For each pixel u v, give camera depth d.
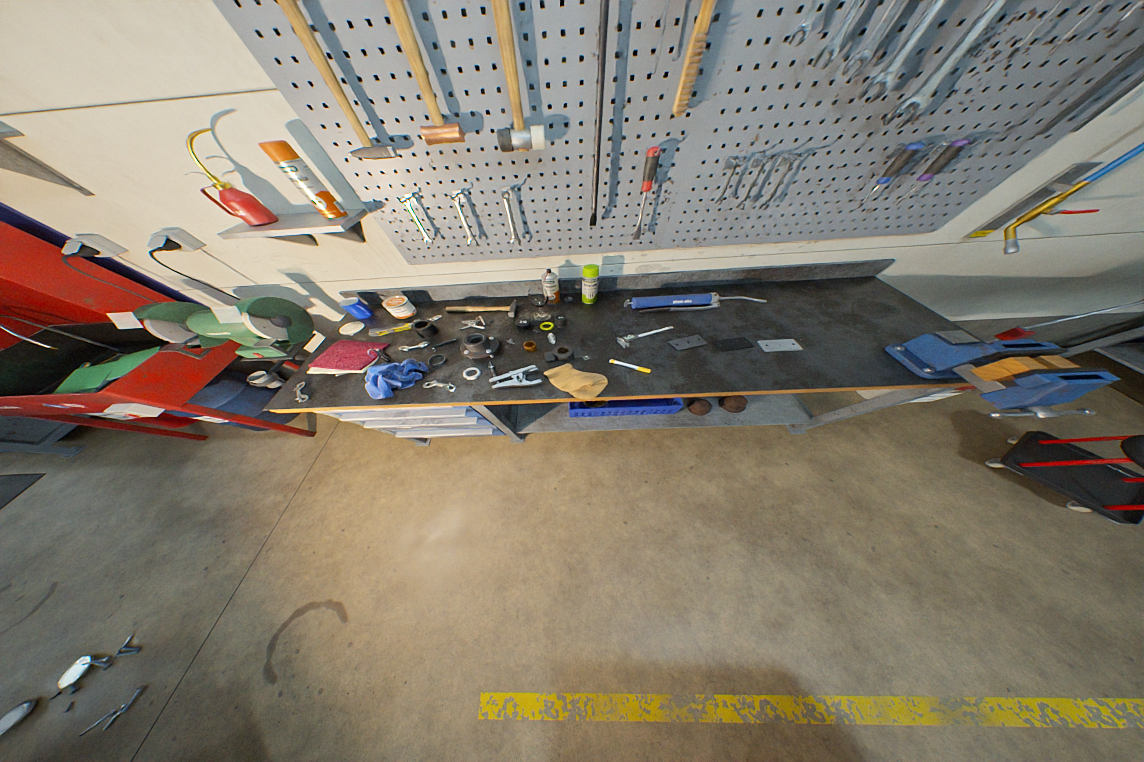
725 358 0.847
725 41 0.521
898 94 0.597
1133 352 1.533
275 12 0.479
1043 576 1.034
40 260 0.829
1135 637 0.916
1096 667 0.878
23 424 1.568
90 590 1.195
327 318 1.316
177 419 1.728
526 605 1.070
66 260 0.832
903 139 0.675
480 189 0.764
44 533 1.375
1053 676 0.871
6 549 1.334
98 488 1.526
